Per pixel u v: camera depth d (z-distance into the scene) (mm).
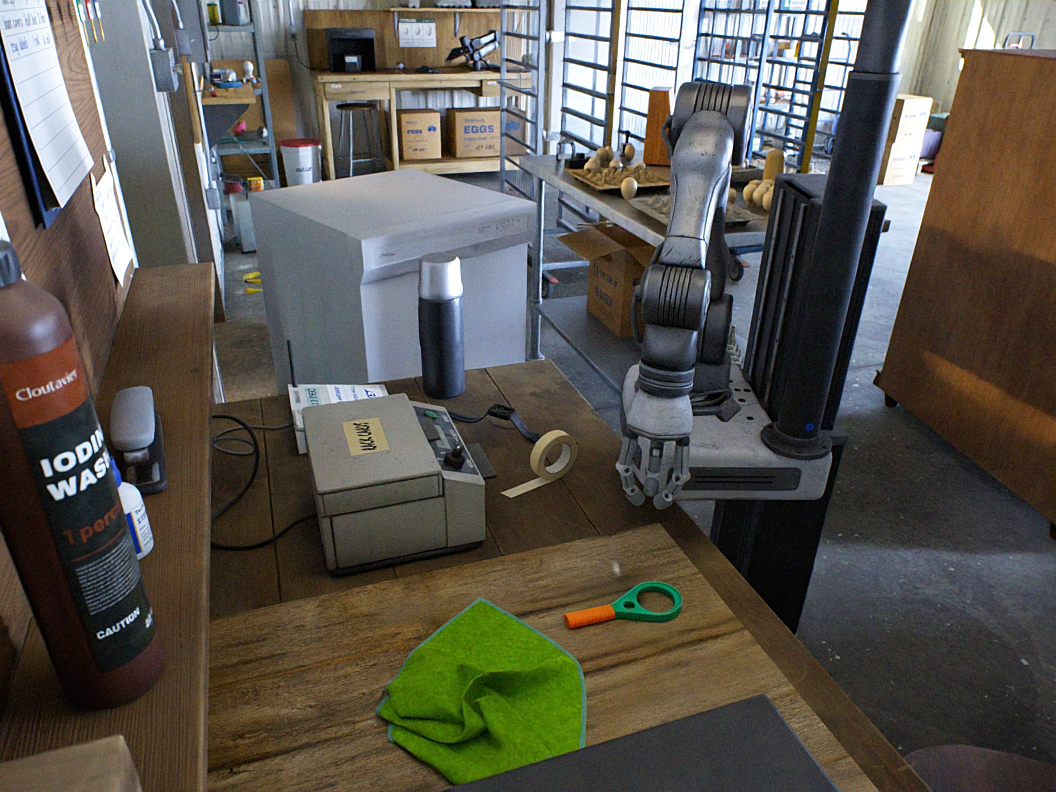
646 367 814
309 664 855
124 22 1940
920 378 2793
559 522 1095
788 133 4719
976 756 1128
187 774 439
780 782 465
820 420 972
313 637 891
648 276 784
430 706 778
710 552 1042
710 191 799
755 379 1154
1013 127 2303
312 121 6324
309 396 1327
